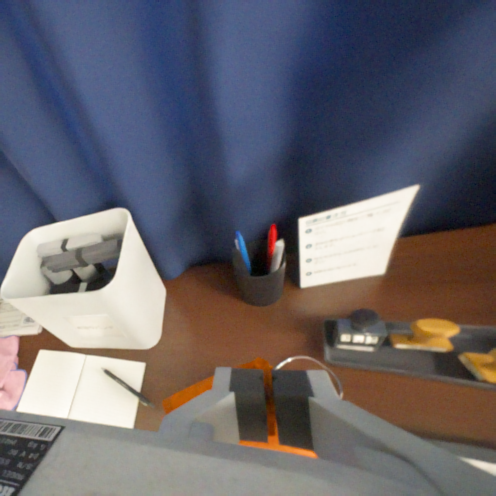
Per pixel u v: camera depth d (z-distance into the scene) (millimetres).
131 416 574
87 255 560
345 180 432
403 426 414
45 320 611
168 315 658
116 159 463
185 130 458
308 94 398
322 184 464
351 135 393
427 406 417
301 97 404
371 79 356
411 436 65
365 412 72
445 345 427
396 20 334
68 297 494
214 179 479
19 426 81
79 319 561
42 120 488
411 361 439
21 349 825
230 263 648
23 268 644
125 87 407
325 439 78
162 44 376
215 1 302
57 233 640
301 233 475
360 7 343
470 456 385
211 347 576
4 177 618
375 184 423
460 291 467
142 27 375
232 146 410
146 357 630
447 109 371
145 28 375
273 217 560
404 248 517
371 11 341
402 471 59
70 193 578
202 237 661
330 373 467
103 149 453
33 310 577
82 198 599
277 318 547
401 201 426
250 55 345
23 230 706
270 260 529
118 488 56
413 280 489
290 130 438
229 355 553
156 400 573
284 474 51
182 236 633
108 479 58
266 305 564
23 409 711
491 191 487
